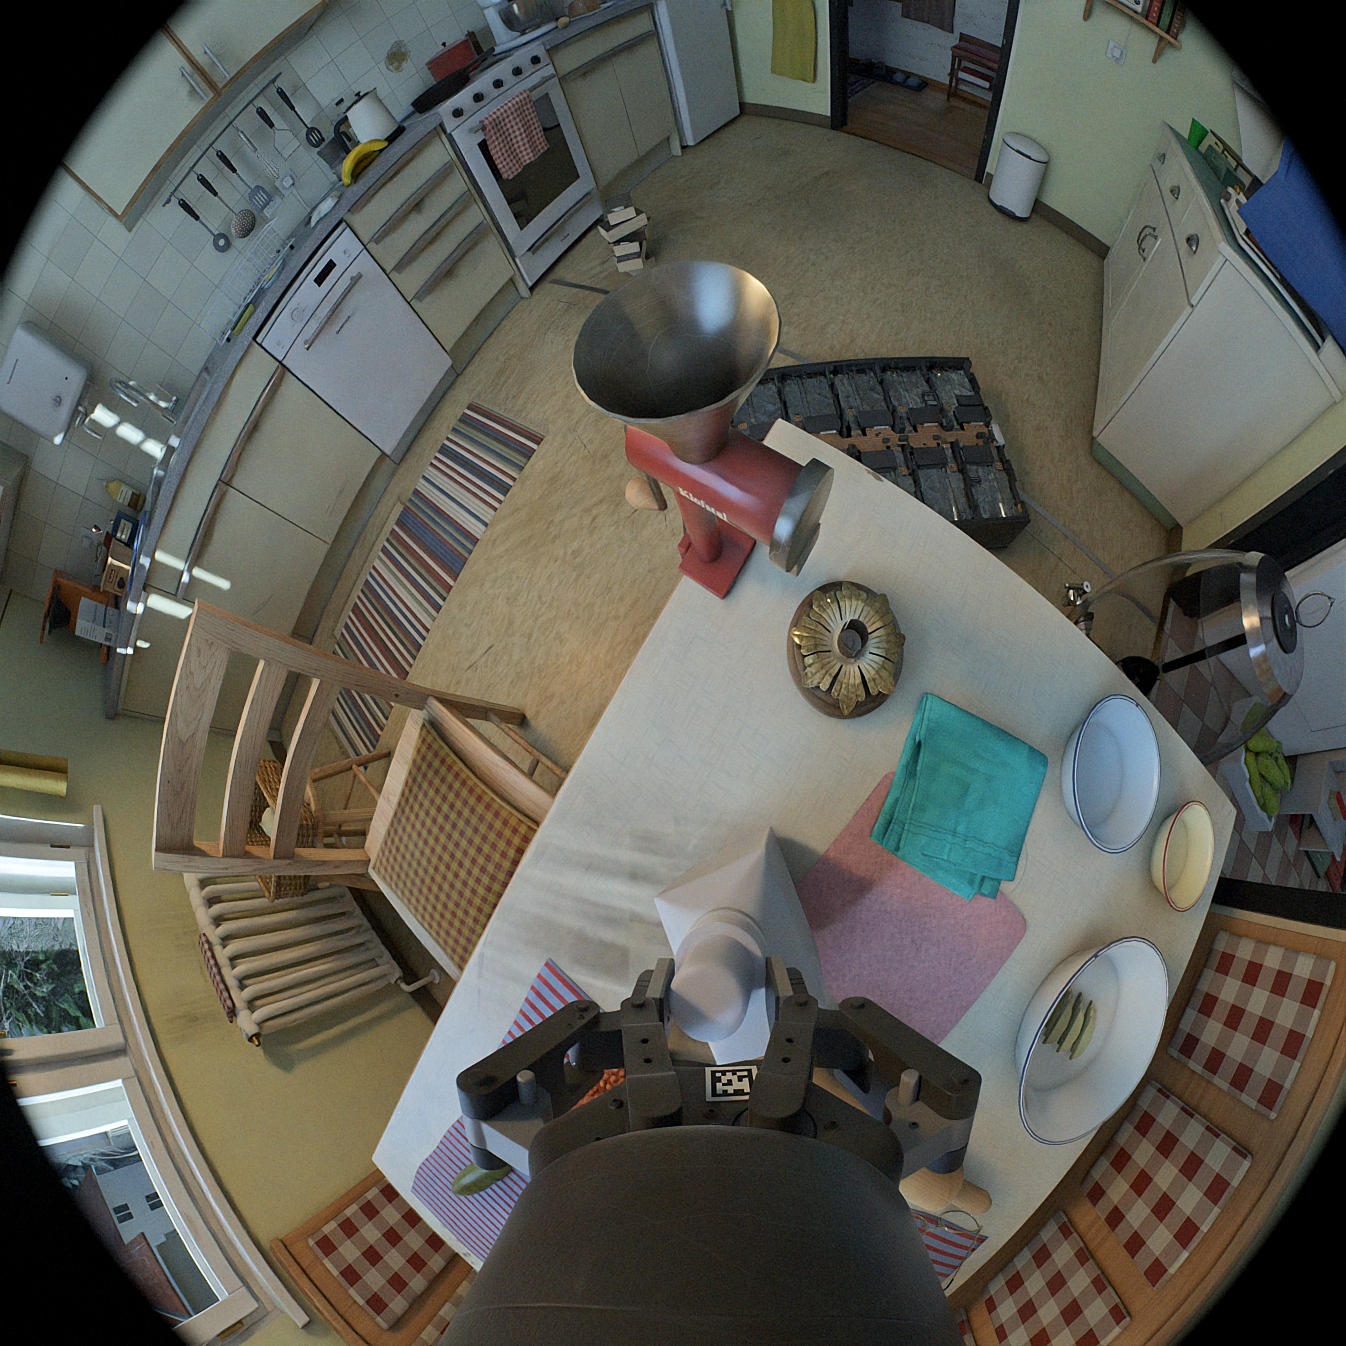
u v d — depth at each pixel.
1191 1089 0.220
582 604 1.284
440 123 0.806
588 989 0.368
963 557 0.366
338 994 0.889
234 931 0.657
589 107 1.158
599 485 1.346
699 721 0.391
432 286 1.202
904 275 1.284
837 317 1.297
